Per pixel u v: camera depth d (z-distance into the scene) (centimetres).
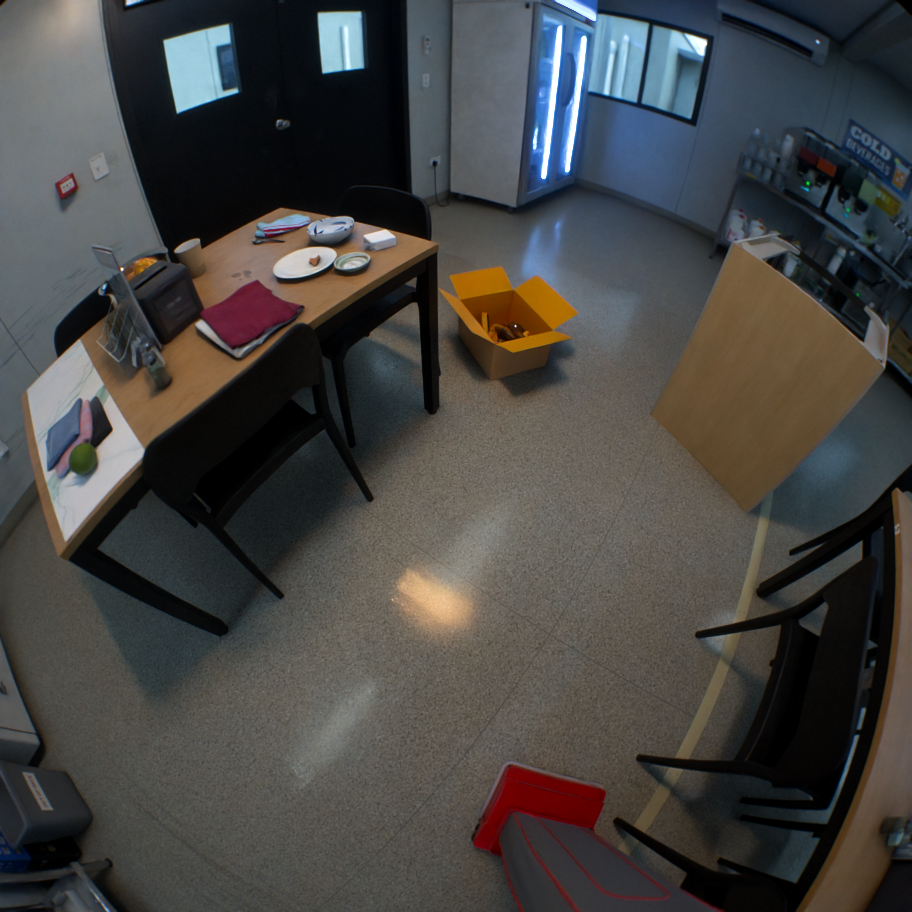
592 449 154.2
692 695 100.9
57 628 101.9
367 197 124.5
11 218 65.2
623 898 27.0
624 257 251.4
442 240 252.3
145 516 133.9
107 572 61.9
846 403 81.2
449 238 254.3
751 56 132.2
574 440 156.5
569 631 115.7
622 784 87.0
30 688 83.6
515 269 230.1
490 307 183.9
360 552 130.0
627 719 98.9
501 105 206.7
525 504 140.7
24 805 34.9
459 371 176.8
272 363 70.4
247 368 65.2
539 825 61.8
